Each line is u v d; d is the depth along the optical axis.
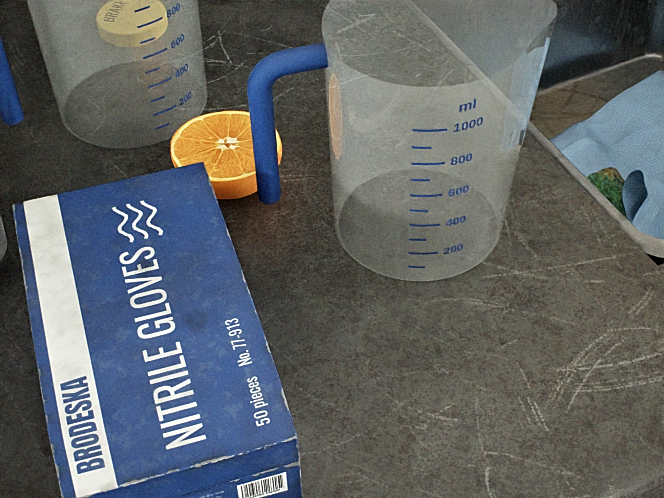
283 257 0.666
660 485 0.556
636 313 0.628
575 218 0.683
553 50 1.013
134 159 0.733
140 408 0.504
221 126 0.706
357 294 0.643
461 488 0.550
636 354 0.607
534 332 0.620
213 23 0.842
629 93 1.004
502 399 0.588
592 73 1.058
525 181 0.708
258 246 0.673
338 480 0.556
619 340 0.614
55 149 0.742
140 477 0.478
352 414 0.584
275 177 0.626
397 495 0.549
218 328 0.537
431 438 0.572
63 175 0.723
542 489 0.549
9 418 0.588
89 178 0.721
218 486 0.500
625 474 0.554
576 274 0.650
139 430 0.496
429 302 0.638
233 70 0.799
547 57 1.016
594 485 0.550
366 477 0.556
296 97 0.775
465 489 0.550
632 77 1.056
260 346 0.527
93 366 0.522
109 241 0.581
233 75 0.795
